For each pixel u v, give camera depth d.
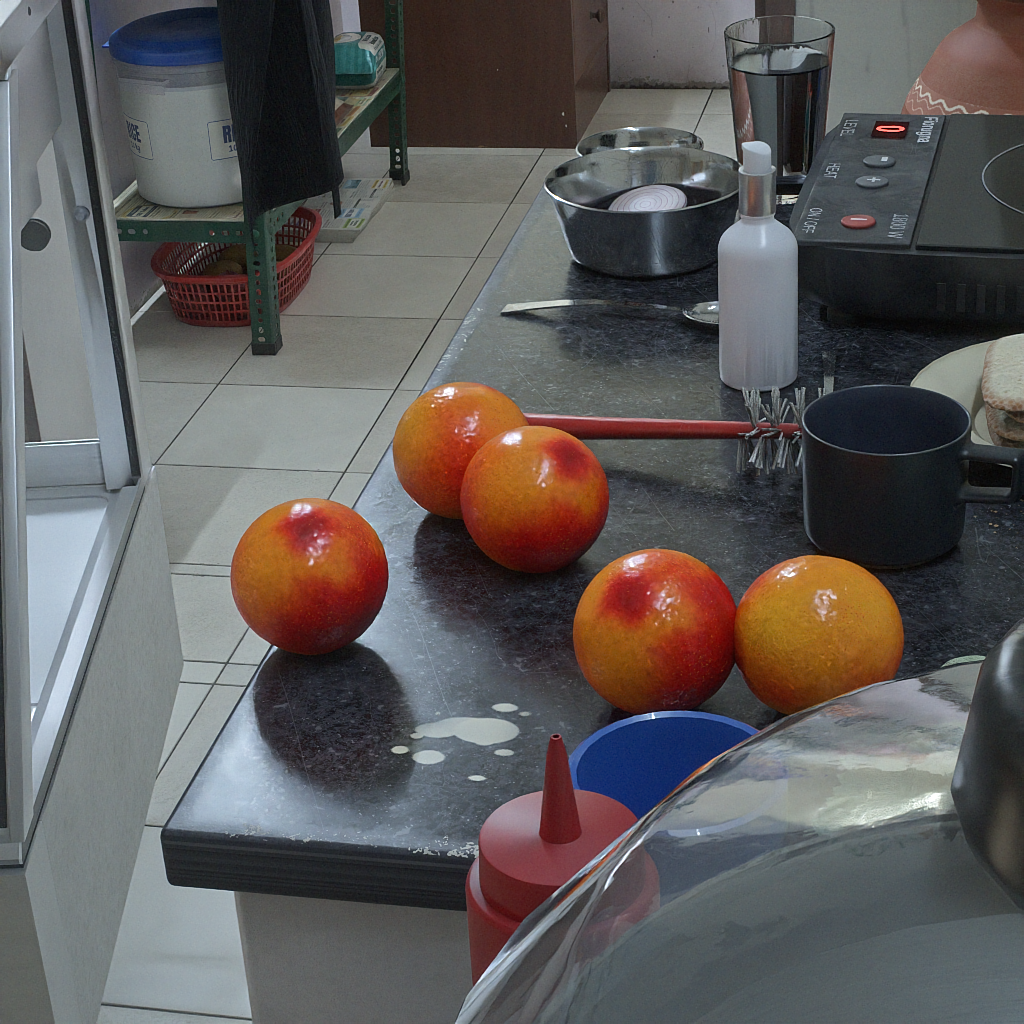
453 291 3.836
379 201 4.222
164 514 3.115
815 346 1.346
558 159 4.472
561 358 1.352
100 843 1.645
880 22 2.190
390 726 0.985
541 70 4.465
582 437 1.222
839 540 1.083
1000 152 1.469
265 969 0.957
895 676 0.998
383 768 0.955
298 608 1.004
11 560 1.440
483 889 0.603
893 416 1.127
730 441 1.231
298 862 0.912
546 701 0.996
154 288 3.918
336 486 3.167
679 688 0.946
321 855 0.908
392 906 0.925
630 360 1.343
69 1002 1.514
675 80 4.872
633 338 1.374
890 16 2.185
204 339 3.702
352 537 1.015
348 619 1.014
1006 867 0.173
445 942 0.928
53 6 1.631
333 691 1.015
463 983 0.937
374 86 4.169
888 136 1.517
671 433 1.200
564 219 1.466
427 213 4.217
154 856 2.369
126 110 3.573
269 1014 0.969
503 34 4.446
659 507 1.163
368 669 1.031
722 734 0.801
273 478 3.200
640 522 1.149
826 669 0.925
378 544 1.030
